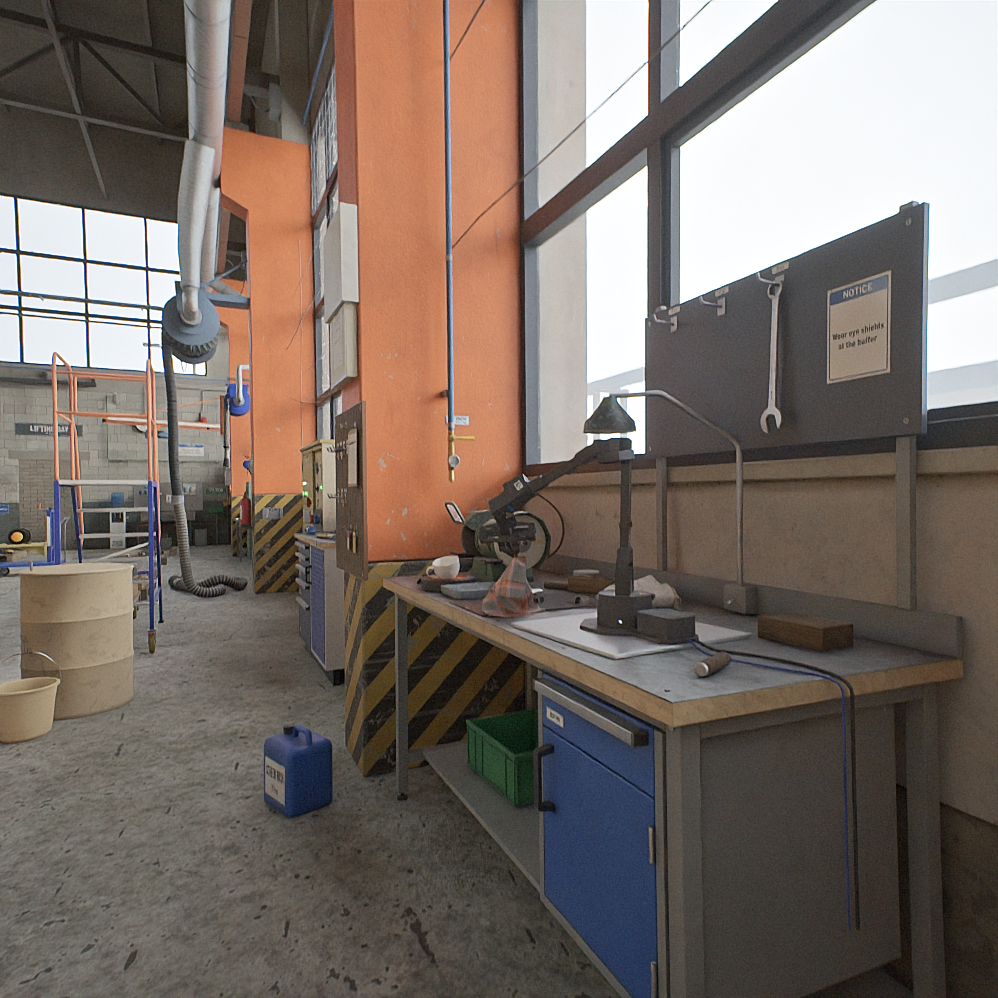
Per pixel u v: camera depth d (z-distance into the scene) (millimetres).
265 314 8370
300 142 8565
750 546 1873
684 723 1053
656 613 1459
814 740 1268
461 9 3023
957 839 1389
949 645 1334
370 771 2875
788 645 1428
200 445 17209
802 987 1254
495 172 3095
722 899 1178
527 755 2206
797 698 1151
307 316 8577
